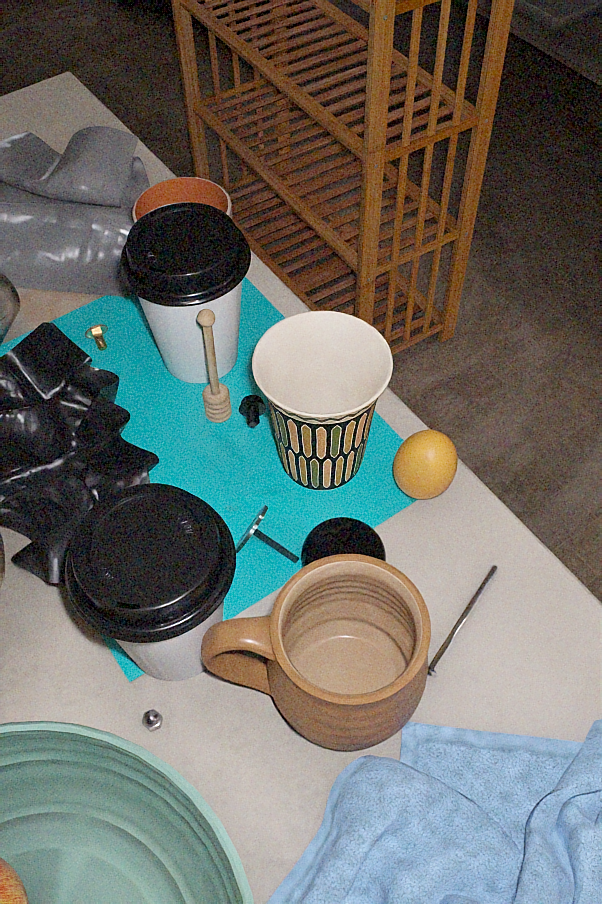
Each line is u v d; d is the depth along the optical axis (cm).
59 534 54.6
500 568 57.6
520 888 41.8
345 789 47.6
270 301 72.9
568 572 57.4
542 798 46.6
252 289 73.6
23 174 79.7
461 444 174.2
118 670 54.0
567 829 44.5
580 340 190.3
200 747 51.0
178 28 176.9
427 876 43.8
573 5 231.9
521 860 45.0
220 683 53.4
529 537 59.0
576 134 235.9
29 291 74.3
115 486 58.0
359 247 152.5
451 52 262.3
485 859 44.4
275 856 47.3
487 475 169.7
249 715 52.1
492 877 44.2
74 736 44.7
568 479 168.7
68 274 75.0
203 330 58.0
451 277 174.7
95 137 79.5
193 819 44.0
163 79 256.4
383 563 47.2
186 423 65.3
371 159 137.0
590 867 41.9
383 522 60.0
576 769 47.6
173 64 261.3
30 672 54.0
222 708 52.4
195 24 275.0
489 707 52.1
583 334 191.3
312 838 47.9
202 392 63.8
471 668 53.6
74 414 63.5
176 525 45.9
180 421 65.4
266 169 178.5
